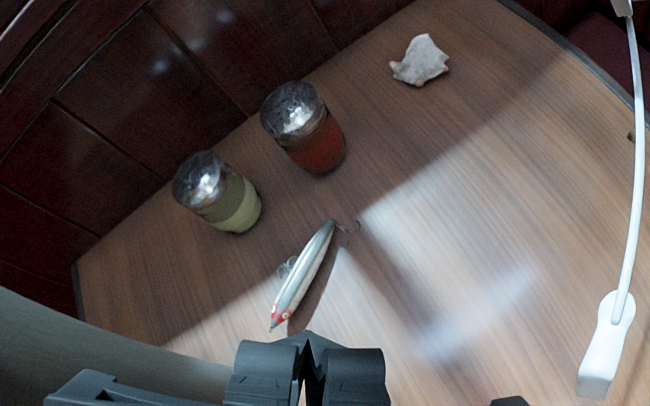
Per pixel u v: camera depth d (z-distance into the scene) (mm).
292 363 120
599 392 106
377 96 434
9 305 165
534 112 337
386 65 448
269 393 108
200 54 414
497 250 306
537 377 240
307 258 363
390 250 354
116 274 502
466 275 311
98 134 430
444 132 378
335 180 413
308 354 167
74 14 311
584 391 115
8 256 484
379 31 476
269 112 363
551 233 286
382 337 321
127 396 97
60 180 444
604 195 270
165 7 357
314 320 357
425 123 392
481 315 289
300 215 414
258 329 378
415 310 319
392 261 348
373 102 433
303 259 364
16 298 185
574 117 312
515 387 246
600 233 260
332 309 354
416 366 296
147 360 236
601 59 581
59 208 473
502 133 347
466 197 340
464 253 320
